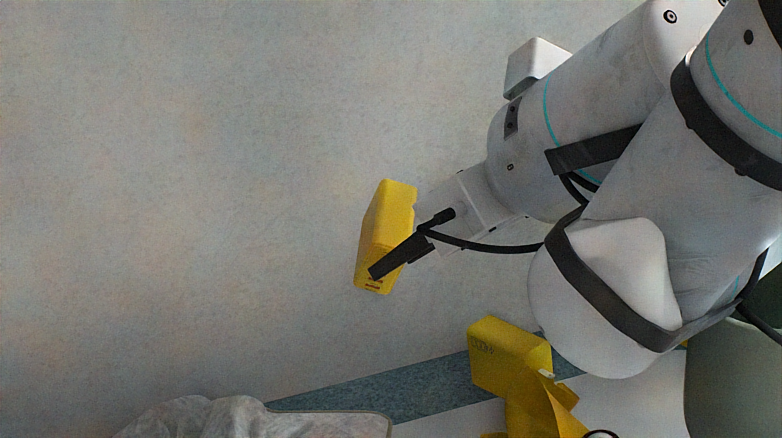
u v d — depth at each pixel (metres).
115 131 1.603
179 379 1.737
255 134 1.646
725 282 1.156
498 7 1.664
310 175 1.682
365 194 1.709
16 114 1.568
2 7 1.522
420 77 1.671
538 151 1.322
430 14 1.646
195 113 1.619
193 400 1.662
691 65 1.093
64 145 1.594
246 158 1.654
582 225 1.185
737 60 1.048
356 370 1.795
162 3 1.563
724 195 1.094
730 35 1.053
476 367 1.663
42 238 1.628
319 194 1.694
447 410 1.653
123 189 1.630
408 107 1.681
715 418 1.490
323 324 1.759
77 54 1.560
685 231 1.122
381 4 1.627
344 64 1.642
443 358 1.720
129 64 1.579
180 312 1.705
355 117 1.669
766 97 1.042
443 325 1.803
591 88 1.271
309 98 1.646
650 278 1.146
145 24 1.567
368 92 1.662
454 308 1.798
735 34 1.048
